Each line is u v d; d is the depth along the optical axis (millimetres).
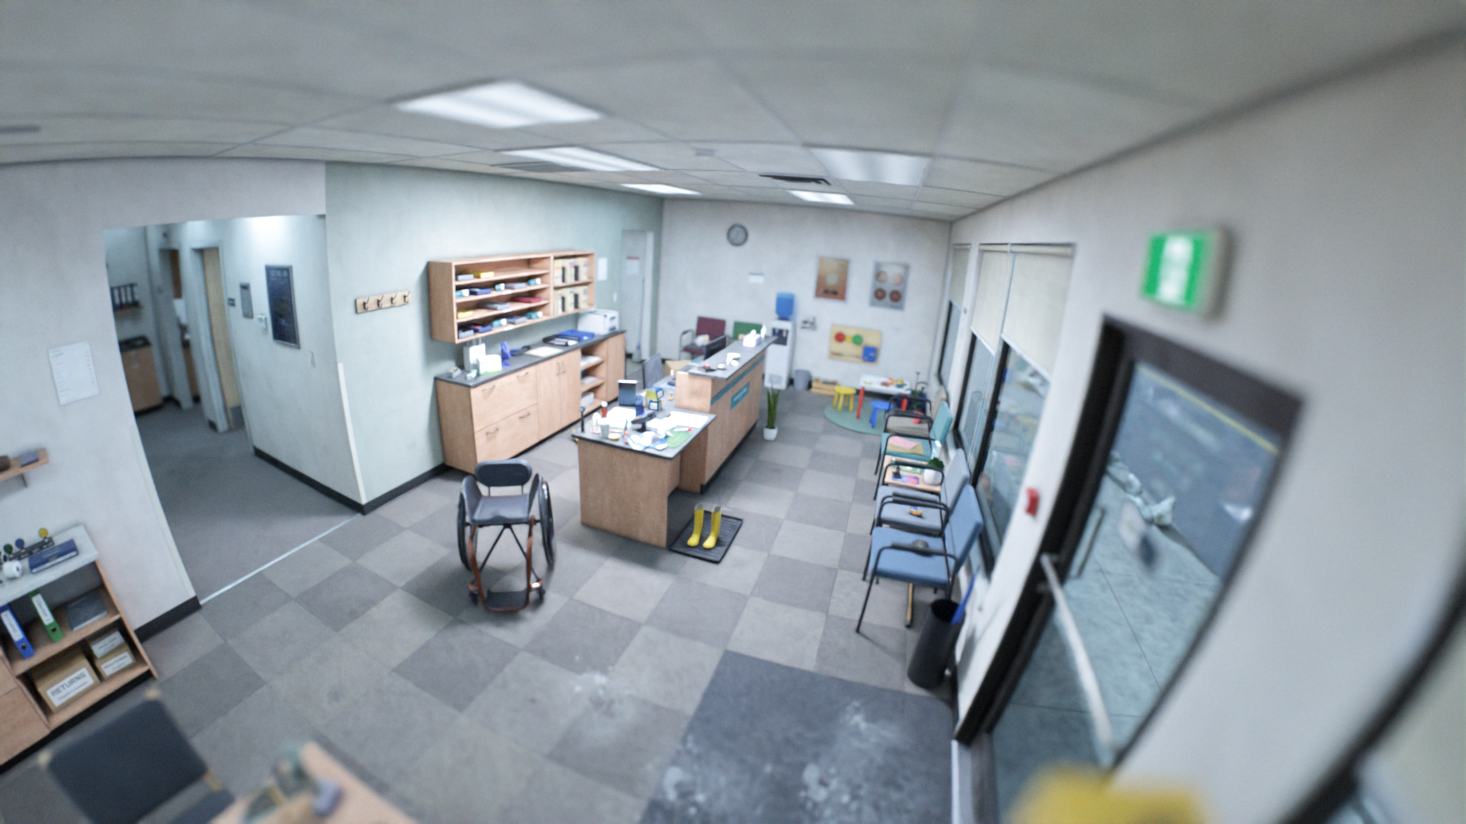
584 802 1699
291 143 1951
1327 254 516
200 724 1485
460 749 1828
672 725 2136
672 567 3334
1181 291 927
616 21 899
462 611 2673
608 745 1989
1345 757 332
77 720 1142
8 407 1119
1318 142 514
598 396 6104
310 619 2329
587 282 5641
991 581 2231
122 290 3850
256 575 2529
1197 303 859
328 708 1834
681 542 3616
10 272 1070
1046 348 2153
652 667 2479
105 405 1605
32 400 1234
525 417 4613
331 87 1179
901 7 735
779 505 4235
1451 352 286
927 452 4328
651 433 3550
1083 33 664
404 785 1591
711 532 3622
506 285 4417
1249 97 655
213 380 4111
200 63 770
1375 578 359
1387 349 394
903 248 6648
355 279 3088
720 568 3365
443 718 1963
